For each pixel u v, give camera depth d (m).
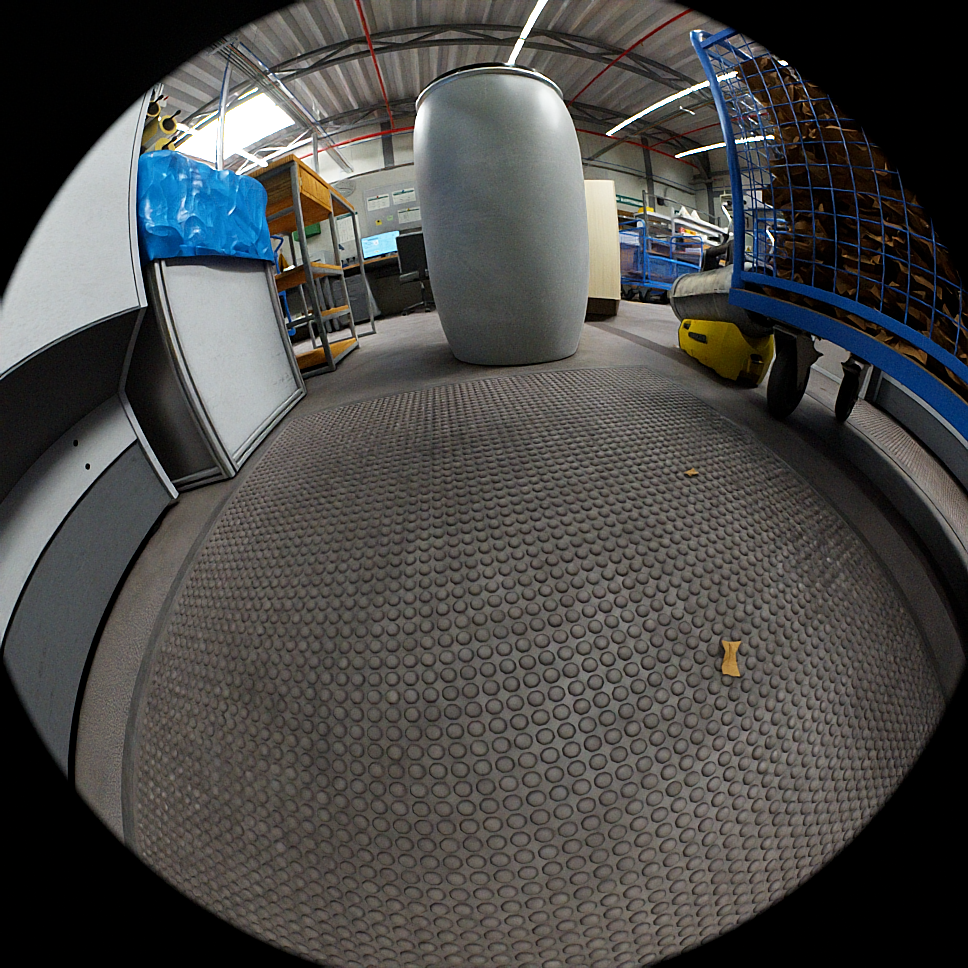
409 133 3.020
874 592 0.115
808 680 0.103
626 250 3.181
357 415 0.590
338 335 2.379
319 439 0.523
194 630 0.197
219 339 0.419
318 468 0.439
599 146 3.421
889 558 0.130
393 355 1.087
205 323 0.365
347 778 0.117
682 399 0.521
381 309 3.523
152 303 0.223
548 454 0.404
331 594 0.250
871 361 0.137
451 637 0.213
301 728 0.143
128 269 0.124
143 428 0.348
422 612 0.231
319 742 0.135
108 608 0.184
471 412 0.535
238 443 0.503
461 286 0.641
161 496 0.371
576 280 0.636
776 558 0.210
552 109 0.302
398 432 0.503
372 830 0.085
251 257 0.439
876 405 0.588
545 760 0.129
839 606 0.135
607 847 0.067
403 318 2.532
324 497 0.374
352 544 0.301
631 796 0.095
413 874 0.058
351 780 0.116
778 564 0.204
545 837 0.082
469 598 0.242
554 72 1.415
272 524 0.335
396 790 0.113
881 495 0.213
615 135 3.139
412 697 0.172
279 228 0.845
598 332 1.154
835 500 0.250
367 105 2.079
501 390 0.610
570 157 0.413
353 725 0.152
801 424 0.439
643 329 1.261
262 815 0.068
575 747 0.133
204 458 0.436
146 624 0.190
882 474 0.249
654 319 1.640
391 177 2.335
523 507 0.326
